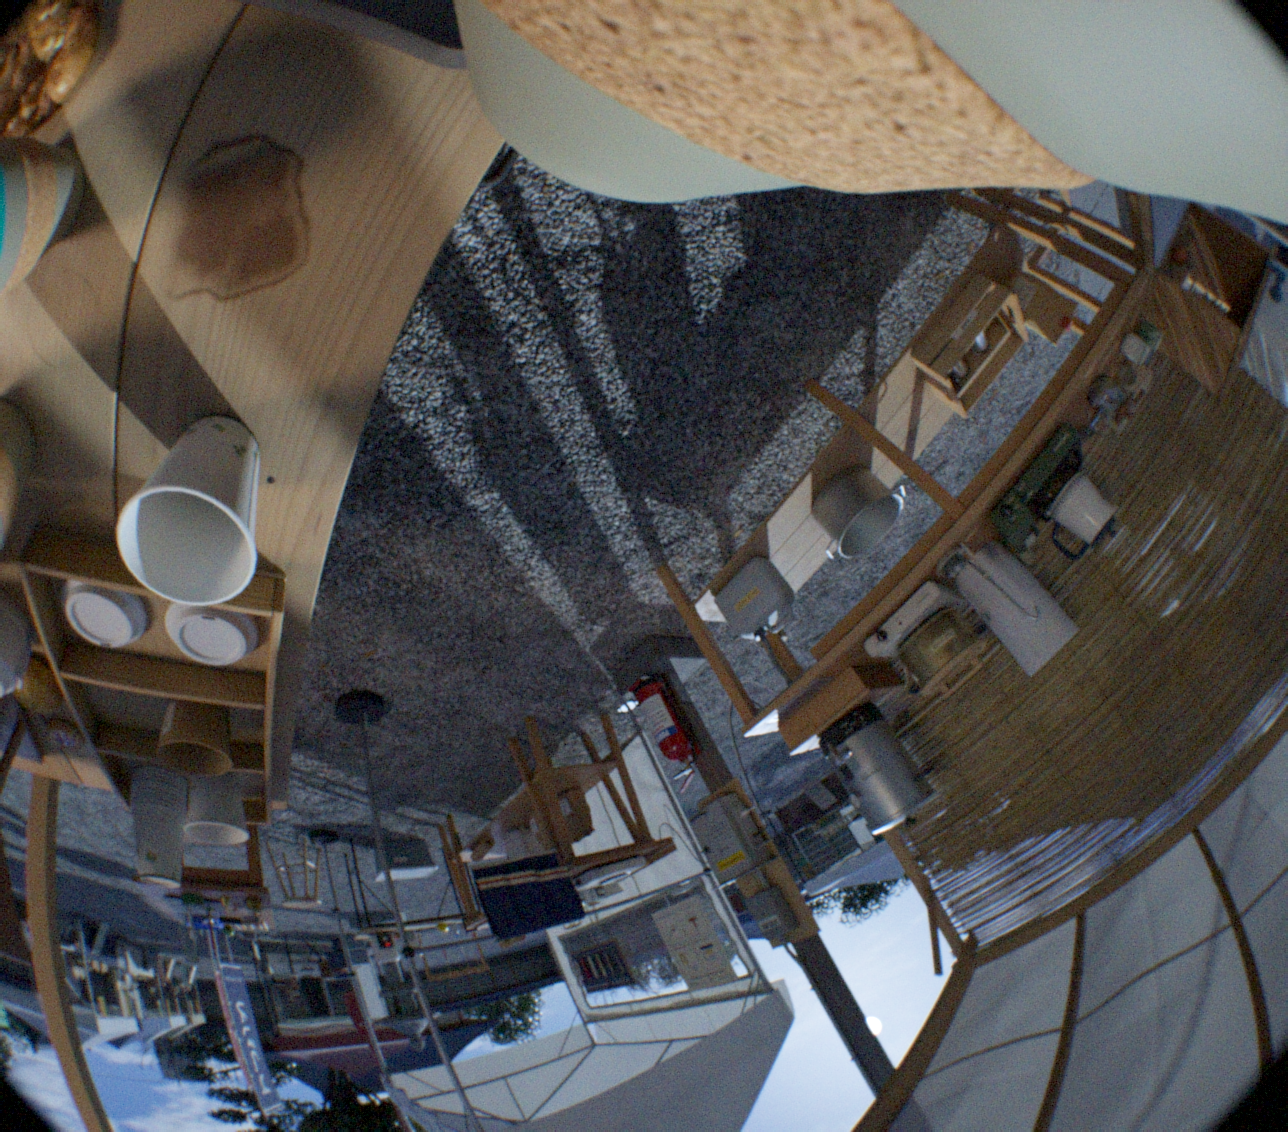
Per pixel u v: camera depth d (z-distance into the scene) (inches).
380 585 58.42
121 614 9.61
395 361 40.28
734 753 177.16
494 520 57.97
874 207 45.19
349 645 62.37
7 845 50.21
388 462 47.12
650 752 100.36
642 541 71.08
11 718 8.69
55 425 6.25
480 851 106.95
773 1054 53.45
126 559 6.53
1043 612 42.96
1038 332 46.48
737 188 2.18
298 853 109.13
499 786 116.06
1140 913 24.37
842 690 56.61
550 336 45.00
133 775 14.36
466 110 6.86
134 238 5.17
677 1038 75.93
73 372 5.93
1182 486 36.34
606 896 92.91
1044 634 42.10
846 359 62.01
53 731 10.46
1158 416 38.97
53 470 6.78
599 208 37.37
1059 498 38.90
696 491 68.52
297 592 13.32
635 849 82.70
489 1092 69.92
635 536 69.91
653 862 90.68
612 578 74.37
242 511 7.79
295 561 12.57
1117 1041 11.65
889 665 64.85
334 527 49.29
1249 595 27.31
